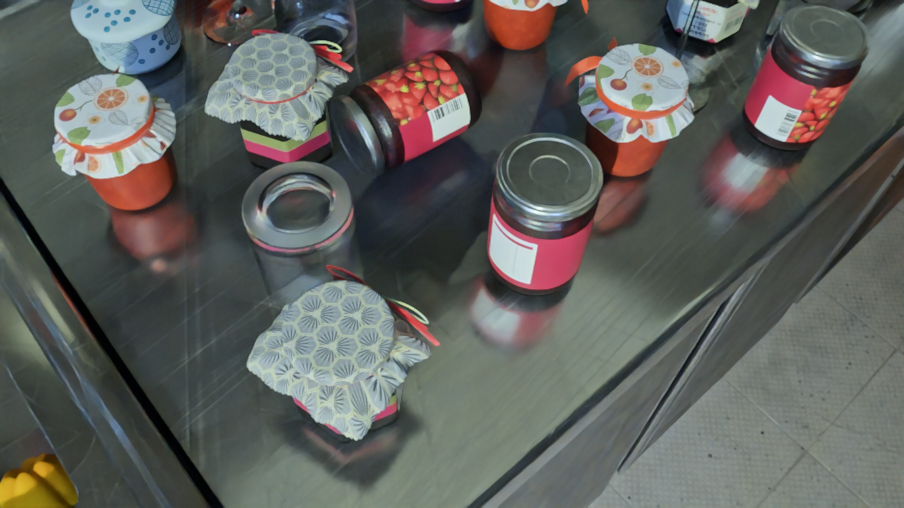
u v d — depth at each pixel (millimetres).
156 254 605
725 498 1354
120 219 623
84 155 557
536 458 528
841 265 1640
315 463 514
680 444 1409
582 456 749
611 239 622
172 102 698
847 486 1370
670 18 762
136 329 567
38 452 679
